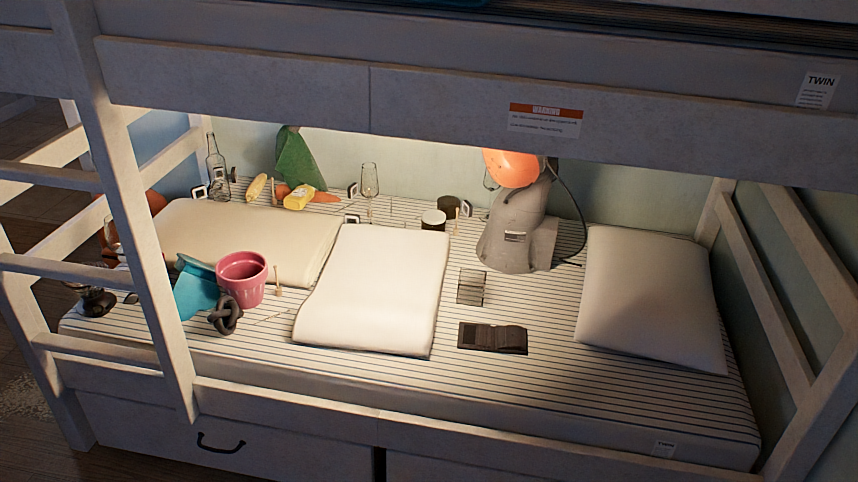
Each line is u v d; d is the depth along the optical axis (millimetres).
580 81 941
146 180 1930
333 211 2093
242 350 1514
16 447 1803
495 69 955
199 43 1022
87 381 1602
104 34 1045
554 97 927
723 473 1367
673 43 891
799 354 1331
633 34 905
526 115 951
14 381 2016
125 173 1151
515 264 1820
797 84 883
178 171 2425
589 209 2180
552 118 946
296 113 1025
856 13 785
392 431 1479
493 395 1431
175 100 1054
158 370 1445
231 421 1590
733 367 1548
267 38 995
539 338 1601
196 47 997
